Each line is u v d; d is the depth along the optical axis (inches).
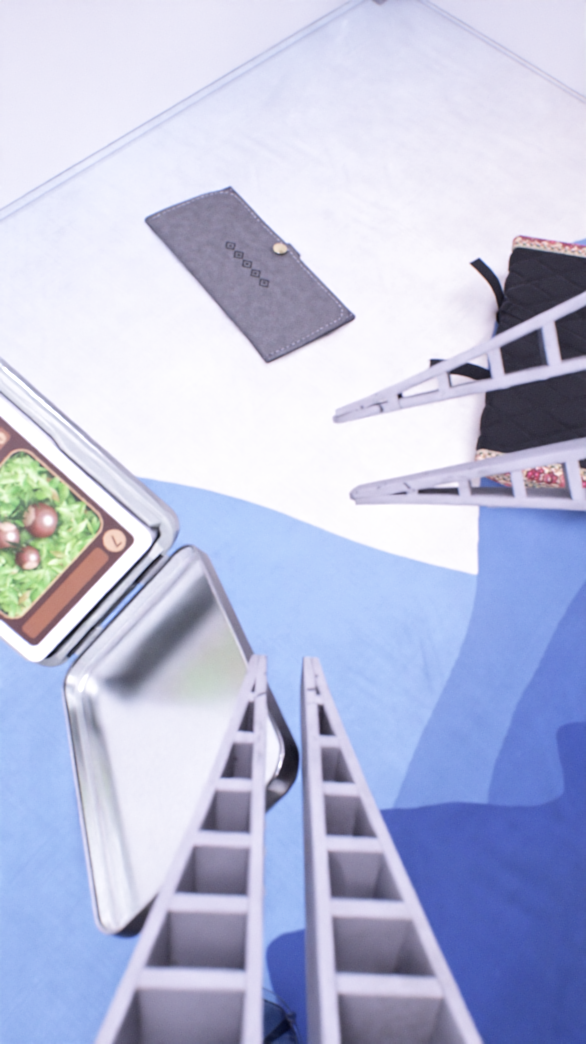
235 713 7.40
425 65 36.19
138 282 27.76
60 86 26.86
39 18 24.46
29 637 10.71
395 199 31.75
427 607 23.74
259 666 8.03
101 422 24.94
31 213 28.47
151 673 10.39
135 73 29.31
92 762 10.23
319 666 8.09
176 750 9.23
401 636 23.19
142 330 26.83
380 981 5.24
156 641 10.70
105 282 27.54
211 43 31.62
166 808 8.84
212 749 8.81
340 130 33.18
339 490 25.14
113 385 25.64
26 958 18.14
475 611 23.93
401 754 21.61
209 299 27.90
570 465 8.21
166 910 5.59
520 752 22.14
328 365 27.37
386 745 21.66
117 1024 4.88
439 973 5.30
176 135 31.50
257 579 23.31
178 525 11.15
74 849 19.32
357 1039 5.49
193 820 6.28
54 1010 17.78
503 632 23.75
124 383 25.74
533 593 24.51
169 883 5.77
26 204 28.63
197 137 31.64
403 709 22.19
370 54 35.93
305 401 26.52
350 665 22.54
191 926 5.72
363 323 28.49
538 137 35.03
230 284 27.79
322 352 27.59
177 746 9.26
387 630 23.21
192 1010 5.27
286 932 19.20
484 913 20.08
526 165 34.01
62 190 29.21
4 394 10.26
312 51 35.37
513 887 20.48
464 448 26.64
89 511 10.31
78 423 24.80
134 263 28.13
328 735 7.48
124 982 5.11
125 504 10.31
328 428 26.16
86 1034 17.66
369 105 34.24
